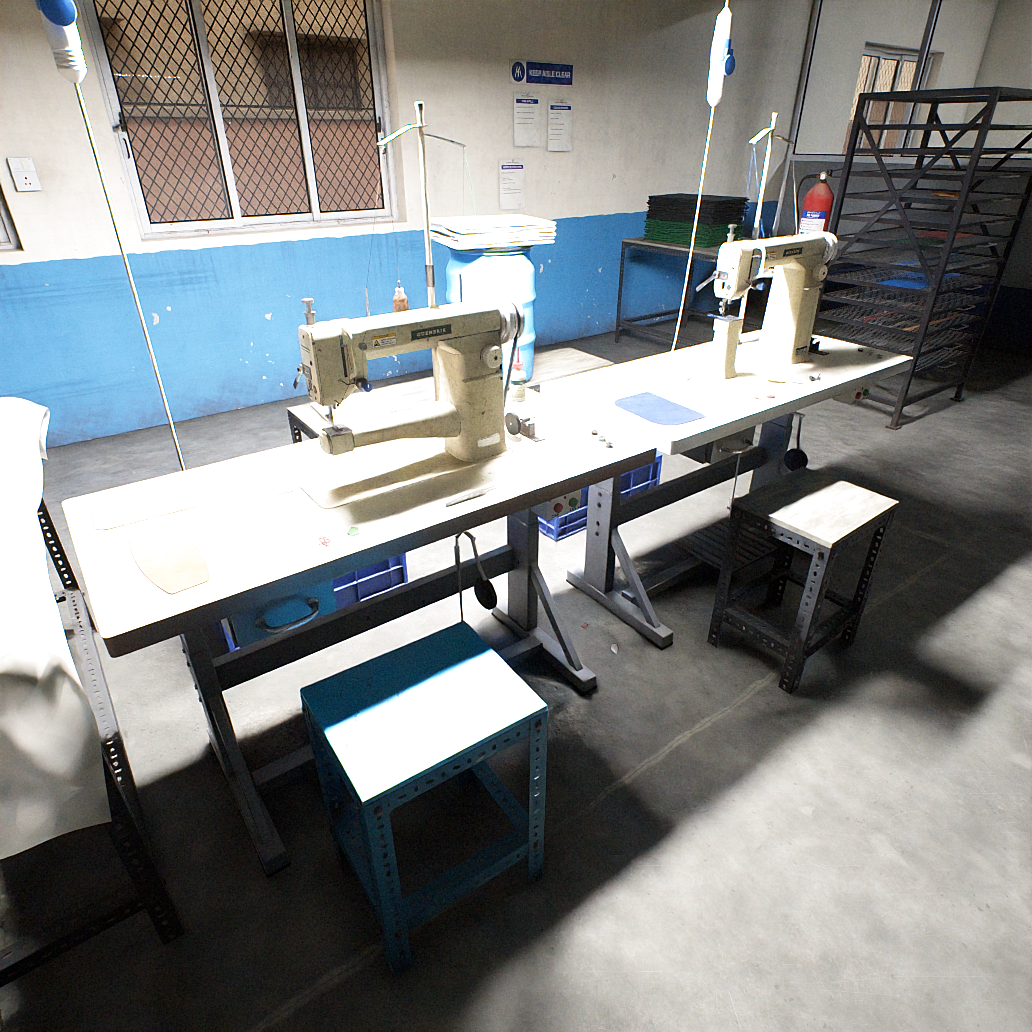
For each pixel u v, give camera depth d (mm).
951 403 4034
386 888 1147
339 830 1388
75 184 3082
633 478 2822
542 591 1961
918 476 3168
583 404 1865
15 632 948
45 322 3225
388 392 2790
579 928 1360
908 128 3220
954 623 2212
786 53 5422
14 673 919
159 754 1743
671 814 1589
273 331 3884
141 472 3204
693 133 5177
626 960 1308
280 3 3407
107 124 3064
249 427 3700
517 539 1970
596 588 2288
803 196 5914
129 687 1955
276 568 1151
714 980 1277
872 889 1431
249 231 3690
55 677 945
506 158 4321
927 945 1332
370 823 1050
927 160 5067
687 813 1591
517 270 2658
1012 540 2667
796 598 2332
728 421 1744
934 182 5078
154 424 3703
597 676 1995
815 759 1729
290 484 1428
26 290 3132
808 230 3854
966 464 3284
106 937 1345
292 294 3864
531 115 4287
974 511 2873
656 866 1476
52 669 944
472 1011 1231
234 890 1429
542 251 4782
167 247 3400
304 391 4144
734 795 1635
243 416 3845
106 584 1110
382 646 2112
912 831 1550
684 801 1620
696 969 1293
